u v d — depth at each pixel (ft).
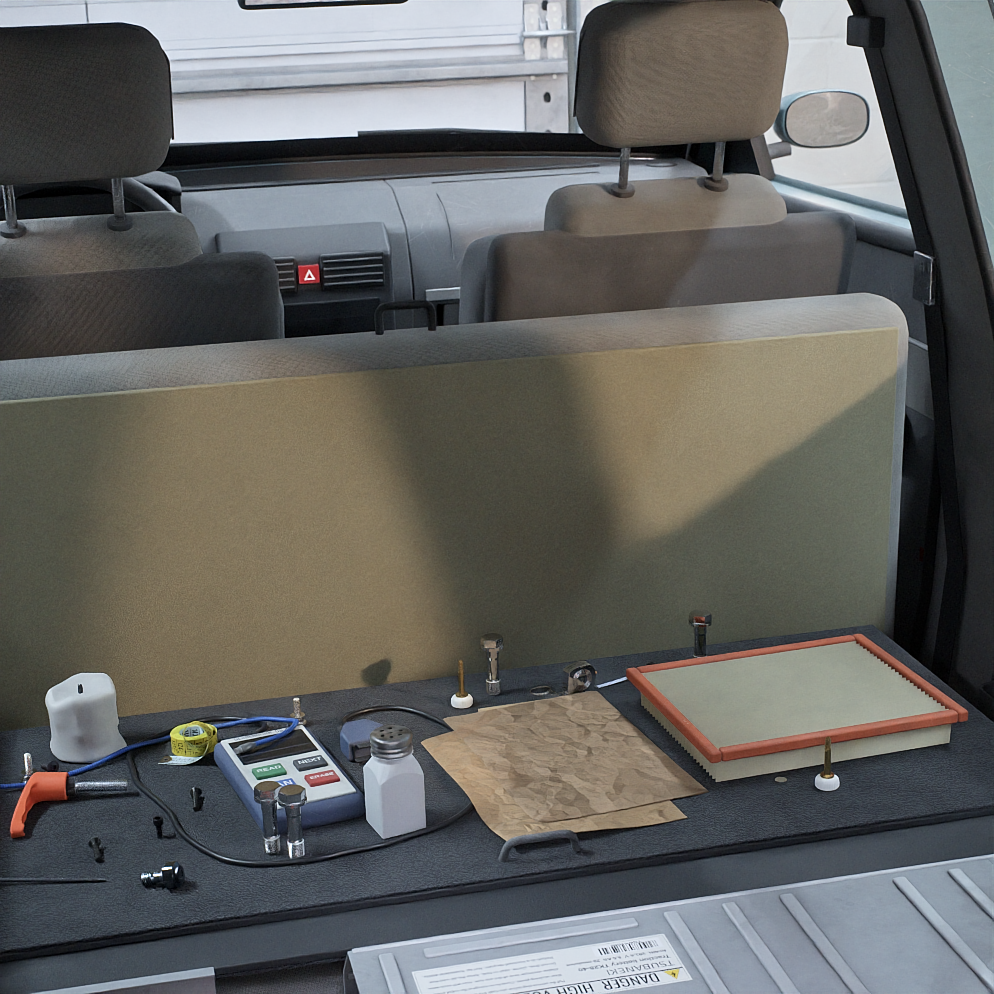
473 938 4.935
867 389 7.207
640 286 7.489
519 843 5.573
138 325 7.082
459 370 6.808
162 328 7.113
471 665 7.195
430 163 10.737
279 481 6.785
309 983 5.393
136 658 6.875
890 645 7.143
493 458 6.946
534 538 7.087
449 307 9.978
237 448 6.710
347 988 5.059
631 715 6.598
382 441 6.827
